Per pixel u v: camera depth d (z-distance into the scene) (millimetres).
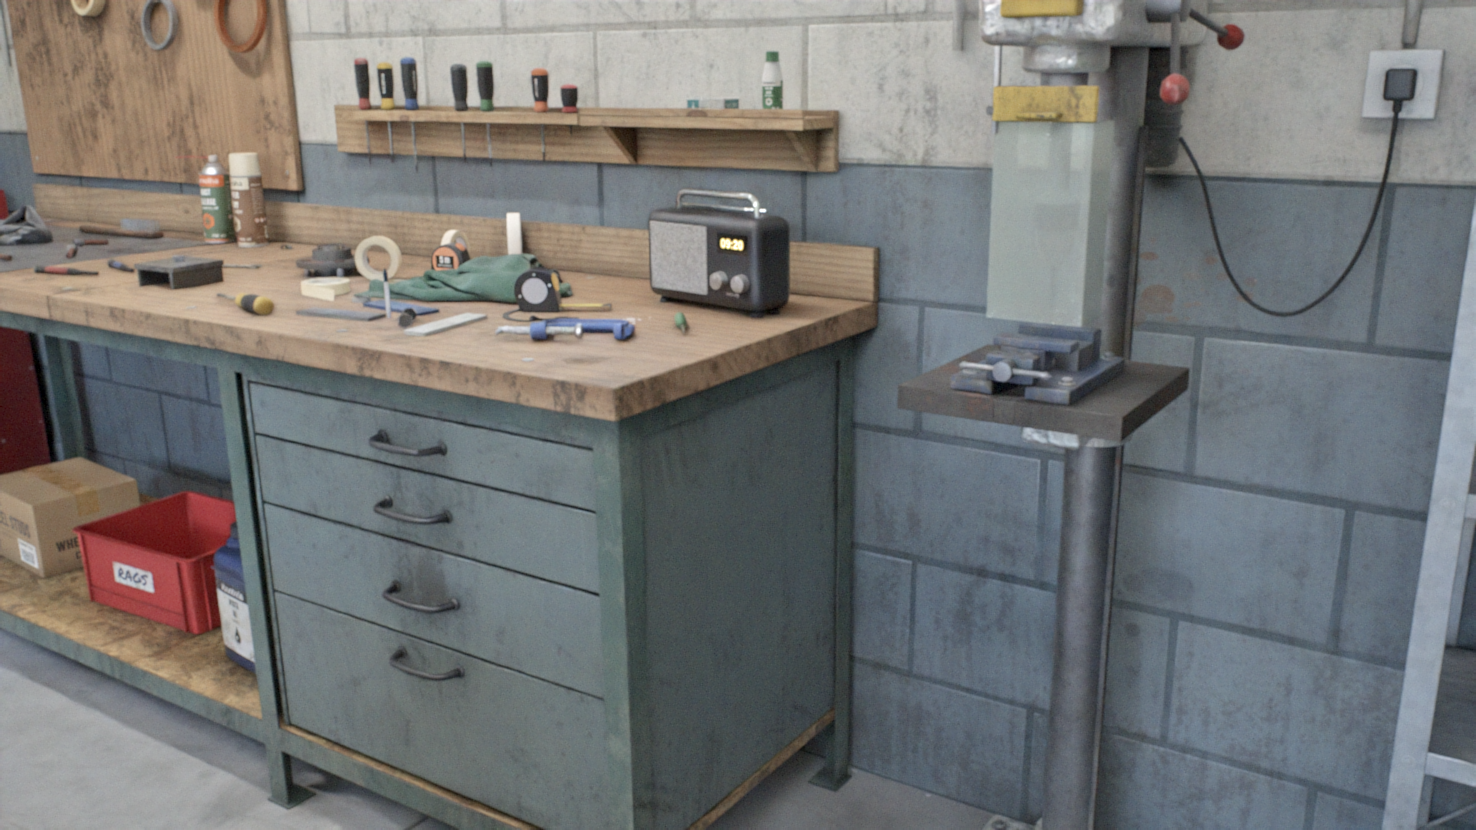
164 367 3359
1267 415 1815
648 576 1739
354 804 2287
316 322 1981
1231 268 1796
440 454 1832
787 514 2038
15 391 3640
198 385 3292
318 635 2118
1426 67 1579
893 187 2057
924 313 2082
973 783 2246
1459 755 1469
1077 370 1535
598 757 1805
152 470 3512
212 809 2276
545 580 1785
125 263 2615
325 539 2043
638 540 1694
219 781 2366
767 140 2143
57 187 3391
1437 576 1420
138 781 2368
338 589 2056
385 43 2621
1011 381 1482
